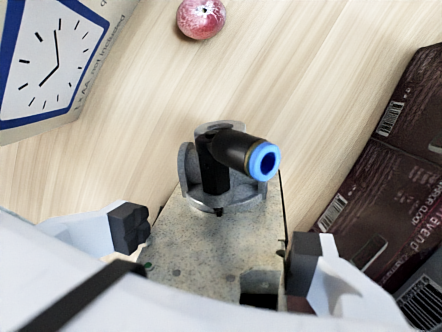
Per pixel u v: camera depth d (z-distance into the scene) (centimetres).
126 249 8.3
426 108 15.0
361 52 17.9
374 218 16.6
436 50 16.0
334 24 16.8
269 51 17.6
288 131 20.2
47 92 11.2
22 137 10.7
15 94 8.7
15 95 8.7
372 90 19.3
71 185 20.2
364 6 16.2
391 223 14.7
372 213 17.1
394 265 12.9
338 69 18.4
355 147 21.4
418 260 11.5
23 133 10.7
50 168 19.3
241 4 15.9
